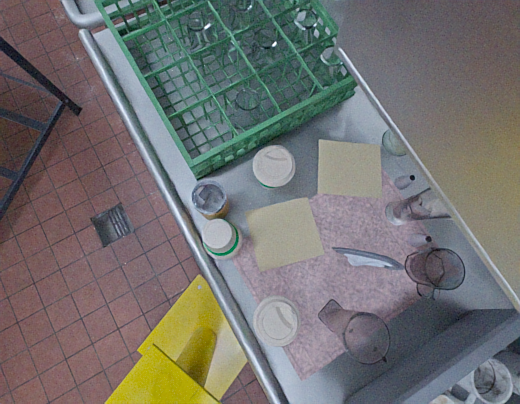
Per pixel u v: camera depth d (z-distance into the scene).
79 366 1.355
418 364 0.534
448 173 0.081
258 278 0.605
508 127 0.056
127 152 1.586
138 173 1.564
